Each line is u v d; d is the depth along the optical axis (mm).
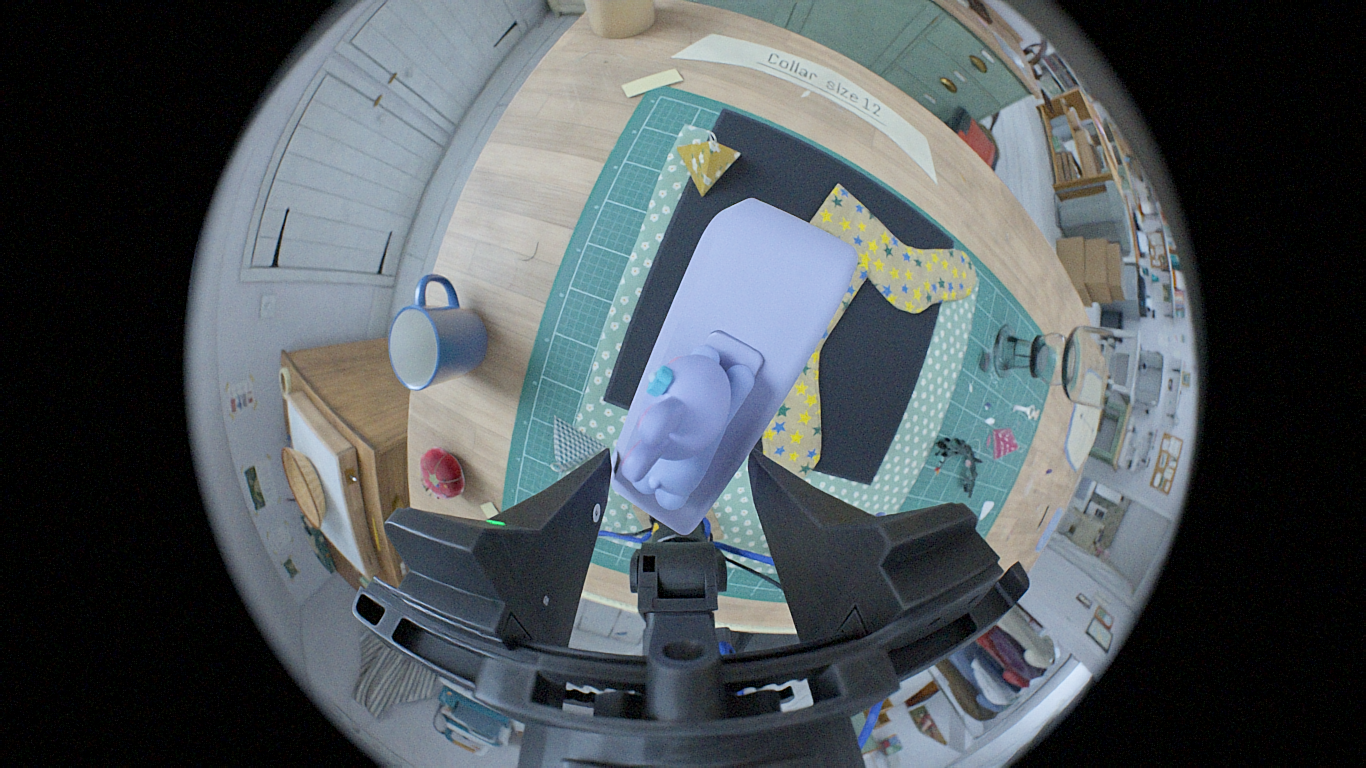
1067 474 443
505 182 287
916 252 312
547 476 334
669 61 274
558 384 321
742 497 351
